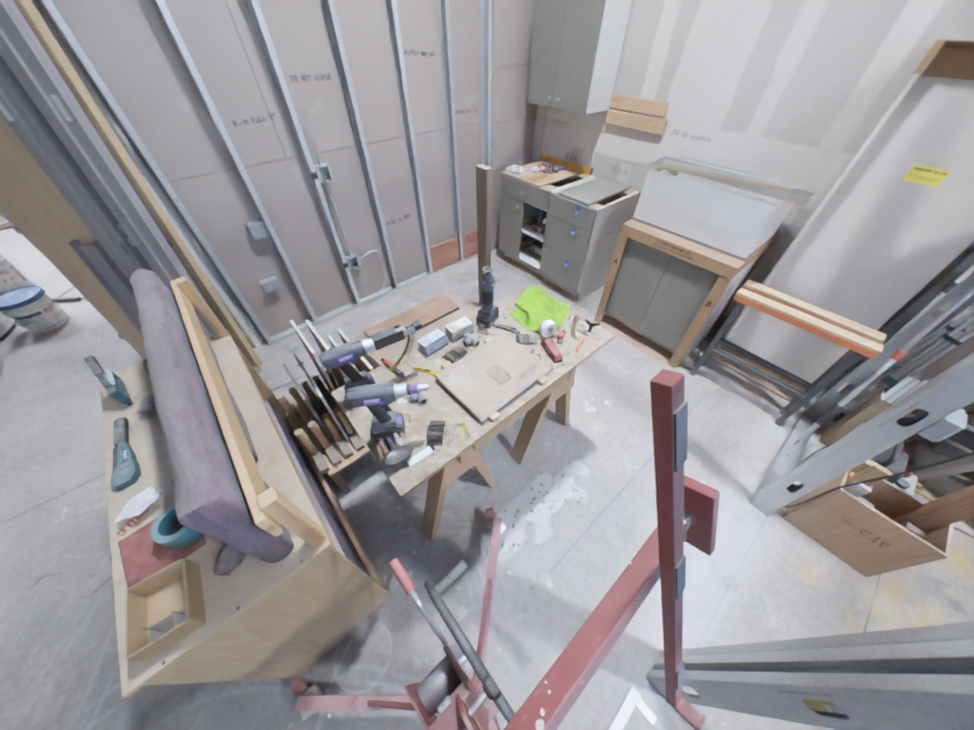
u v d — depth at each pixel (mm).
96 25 1452
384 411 1118
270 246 2396
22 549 1663
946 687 468
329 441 1791
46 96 1353
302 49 1932
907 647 555
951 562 1642
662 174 2059
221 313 2191
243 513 710
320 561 941
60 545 1678
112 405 1243
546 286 3314
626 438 2128
